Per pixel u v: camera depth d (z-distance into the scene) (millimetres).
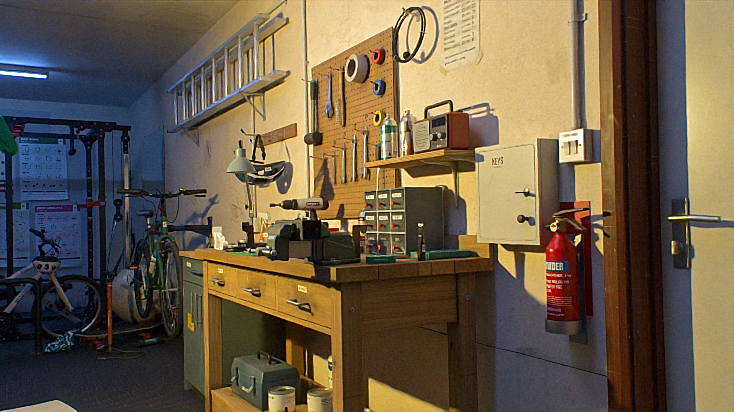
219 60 4562
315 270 1820
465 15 2107
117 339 5475
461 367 1955
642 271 1583
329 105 2912
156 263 4488
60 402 3600
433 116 2065
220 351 2959
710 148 1493
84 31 4762
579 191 1698
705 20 1501
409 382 2437
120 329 5378
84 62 5682
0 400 3698
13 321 5059
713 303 1492
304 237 1863
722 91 1468
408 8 2328
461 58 2128
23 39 4952
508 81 1932
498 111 1973
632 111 1575
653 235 1589
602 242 1635
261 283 2310
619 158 1572
